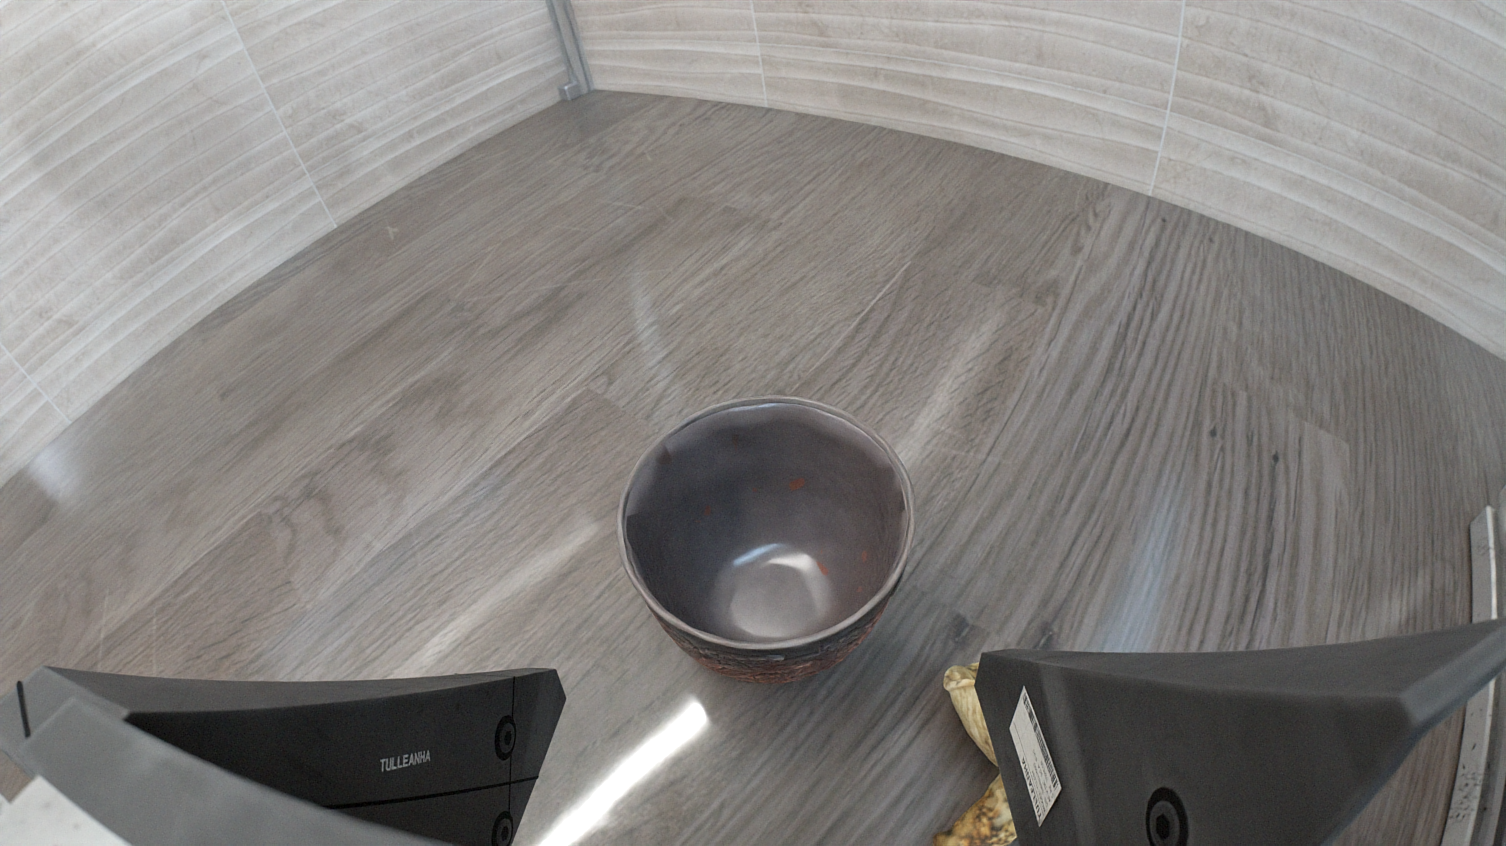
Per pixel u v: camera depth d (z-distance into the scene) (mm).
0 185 314
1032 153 350
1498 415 93
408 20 508
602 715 175
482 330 350
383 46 503
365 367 352
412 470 278
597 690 182
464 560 233
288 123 474
